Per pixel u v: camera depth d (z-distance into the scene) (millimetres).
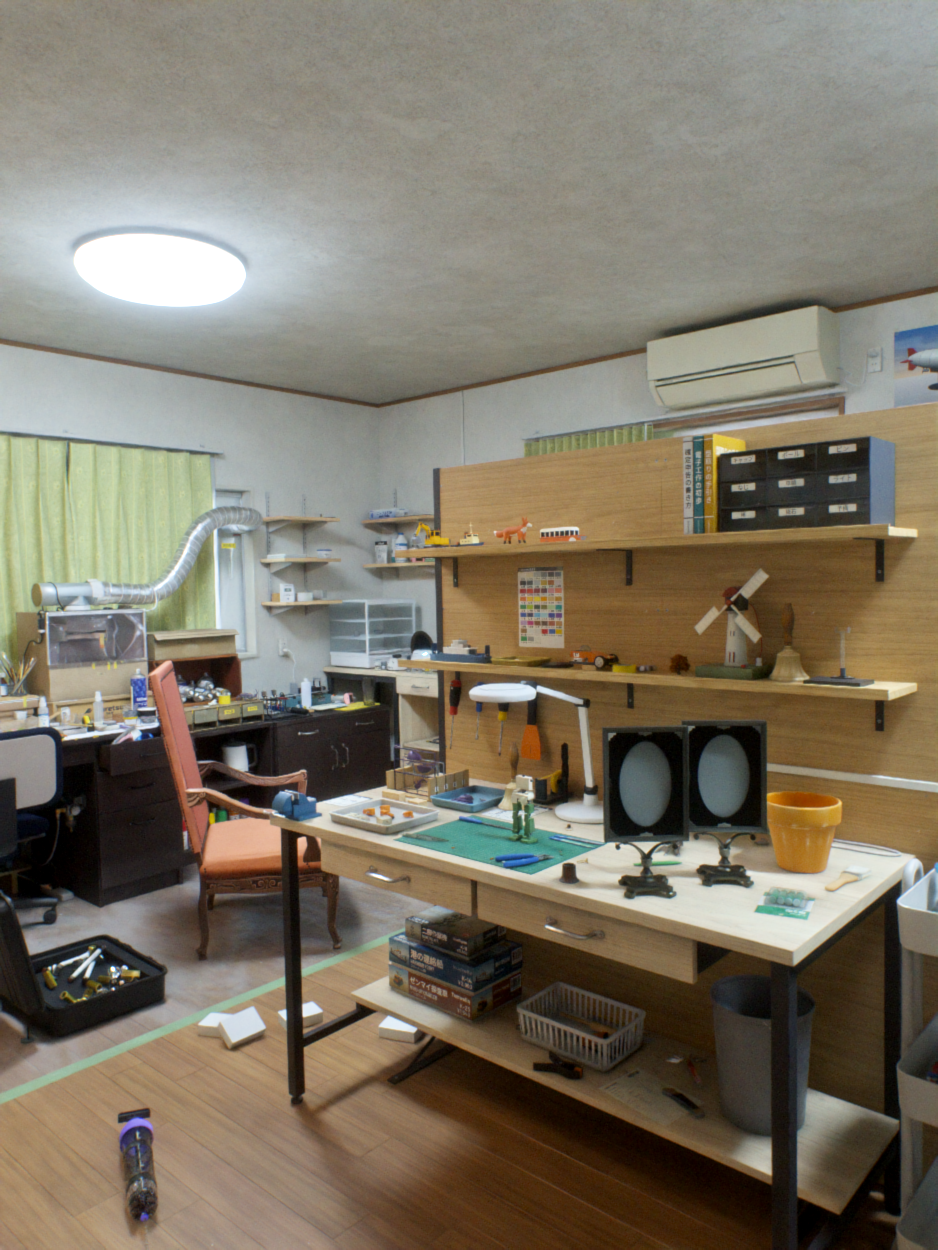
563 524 2338
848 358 3856
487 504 2504
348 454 5616
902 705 1813
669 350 4139
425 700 5202
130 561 4521
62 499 4244
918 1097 1495
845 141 2386
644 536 2182
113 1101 2285
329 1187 1943
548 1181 1948
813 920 1479
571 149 2399
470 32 1877
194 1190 1943
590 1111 2200
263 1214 1864
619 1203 1875
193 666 4667
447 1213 1856
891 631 1819
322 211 2766
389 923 3437
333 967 3054
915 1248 1508
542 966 2457
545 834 2001
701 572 2088
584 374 4742
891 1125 1789
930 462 1757
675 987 2188
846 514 1854
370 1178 1970
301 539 5361
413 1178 1967
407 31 1869
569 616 2340
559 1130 2127
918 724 1795
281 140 2318
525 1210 1860
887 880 1679
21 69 1977
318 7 1785
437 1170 1992
